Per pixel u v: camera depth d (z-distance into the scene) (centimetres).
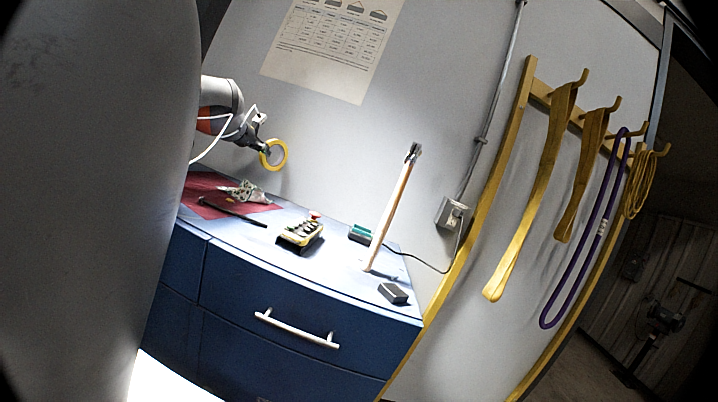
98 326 5.3
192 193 67.5
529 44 86.7
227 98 58.1
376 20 90.6
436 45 90.8
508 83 90.8
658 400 154.6
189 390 28.0
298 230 63.2
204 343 54.0
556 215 97.4
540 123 92.1
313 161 101.3
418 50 91.7
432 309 103.4
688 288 175.7
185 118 7.2
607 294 306.2
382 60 93.4
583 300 98.5
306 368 52.7
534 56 84.0
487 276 103.8
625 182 91.6
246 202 79.9
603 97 86.5
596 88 86.2
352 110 97.3
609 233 95.3
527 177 96.2
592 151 74.3
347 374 52.2
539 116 91.7
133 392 22.8
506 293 104.4
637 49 79.1
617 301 281.1
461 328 108.4
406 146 98.1
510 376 111.9
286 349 52.2
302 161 101.5
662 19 73.0
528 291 103.7
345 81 95.6
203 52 95.0
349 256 71.4
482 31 87.9
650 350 195.2
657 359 180.7
